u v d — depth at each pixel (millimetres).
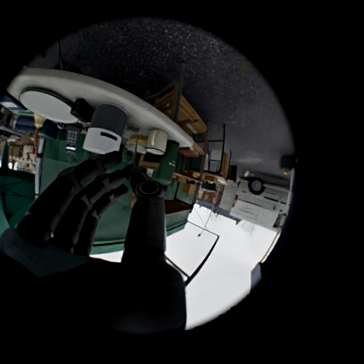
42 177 534
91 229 86
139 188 86
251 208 1757
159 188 84
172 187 1426
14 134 536
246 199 2009
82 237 72
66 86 113
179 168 1425
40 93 96
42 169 525
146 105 214
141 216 59
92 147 203
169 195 1425
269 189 1209
